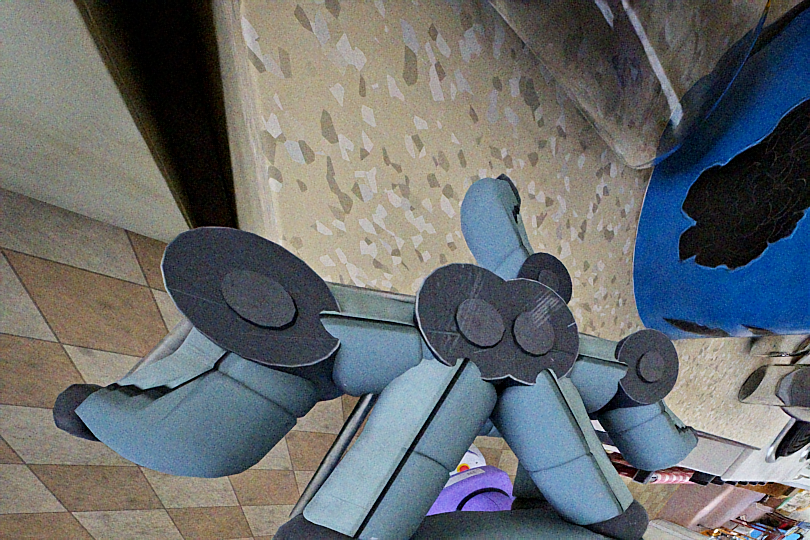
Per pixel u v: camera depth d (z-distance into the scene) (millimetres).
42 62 175
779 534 4431
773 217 90
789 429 440
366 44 63
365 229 80
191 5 253
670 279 122
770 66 81
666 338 52
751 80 84
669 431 60
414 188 80
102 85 182
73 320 504
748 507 4972
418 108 72
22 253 444
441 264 94
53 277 469
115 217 397
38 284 466
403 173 77
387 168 75
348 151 71
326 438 838
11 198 414
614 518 62
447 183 83
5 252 437
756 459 474
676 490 2615
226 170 356
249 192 197
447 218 87
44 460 594
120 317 526
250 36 56
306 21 58
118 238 475
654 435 61
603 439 647
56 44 161
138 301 524
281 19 57
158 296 531
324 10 58
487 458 1203
